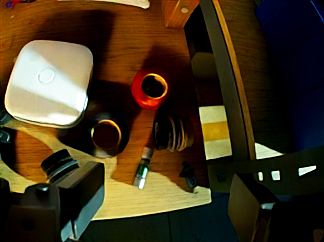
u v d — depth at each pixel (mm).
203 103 697
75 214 70
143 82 317
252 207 70
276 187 197
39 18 298
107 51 314
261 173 237
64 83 252
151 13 351
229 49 279
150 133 302
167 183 291
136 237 1026
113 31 324
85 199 80
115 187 273
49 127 268
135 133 296
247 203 75
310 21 195
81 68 263
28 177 245
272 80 276
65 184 71
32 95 238
